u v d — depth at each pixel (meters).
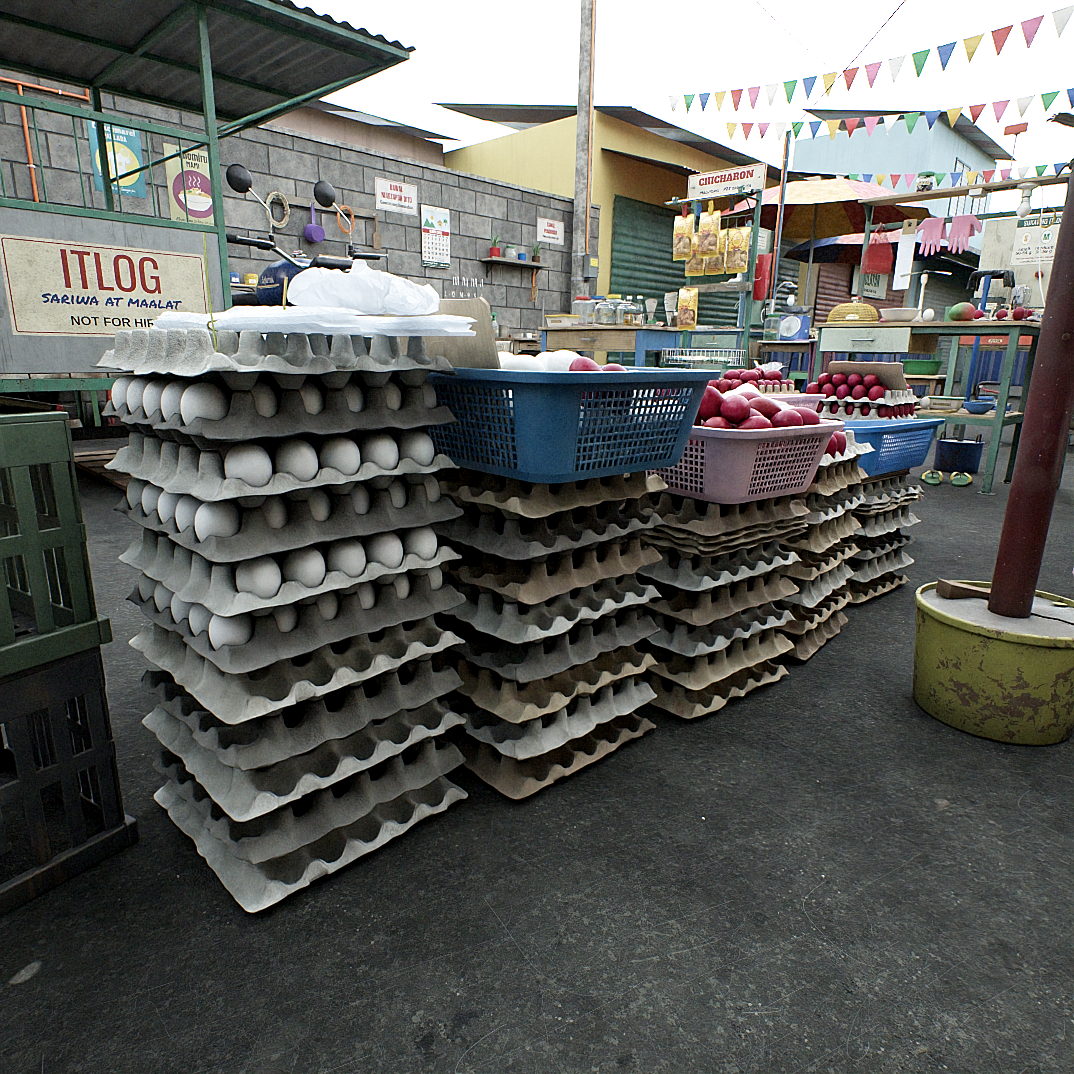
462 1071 0.590
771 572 1.242
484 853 0.846
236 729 0.750
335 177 5.601
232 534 0.669
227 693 0.708
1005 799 0.970
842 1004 0.658
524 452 0.806
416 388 0.776
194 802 0.811
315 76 3.179
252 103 3.568
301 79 3.233
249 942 0.714
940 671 1.153
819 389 2.241
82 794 0.894
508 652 0.950
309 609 0.726
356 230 5.813
